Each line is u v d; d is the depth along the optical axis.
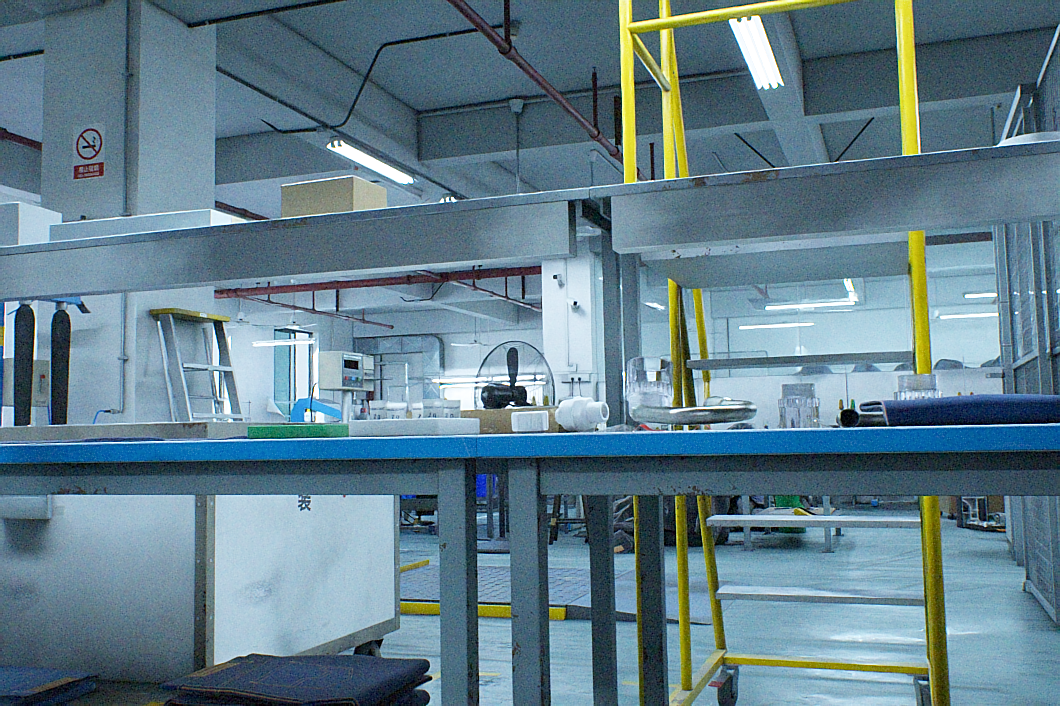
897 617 4.416
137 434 2.678
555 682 3.371
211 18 5.425
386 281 14.107
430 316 21.995
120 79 5.153
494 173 10.243
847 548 7.021
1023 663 3.514
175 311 5.038
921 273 2.068
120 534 2.675
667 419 1.417
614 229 1.885
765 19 5.785
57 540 2.741
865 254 2.252
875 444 1.184
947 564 6.100
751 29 5.721
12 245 2.445
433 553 7.198
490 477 8.203
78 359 5.102
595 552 2.033
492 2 6.499
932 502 2.027
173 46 5.368
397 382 22.407
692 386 2.793
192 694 1.873
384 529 3.465
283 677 1.856
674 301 2.669
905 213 1.719
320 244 2.089
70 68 5.267
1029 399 1.165
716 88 7.815
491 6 6.559
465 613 1.369
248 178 9.162
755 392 11.819
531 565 1.343
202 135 5.558
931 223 1.704
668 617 4.403
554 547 7.435
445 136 8.545
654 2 6.546
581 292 12.454
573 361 12.418
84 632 2.688
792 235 1.779
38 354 5.189
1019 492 1.167
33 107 8.349
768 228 1.792
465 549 1.376
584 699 3.147
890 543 7.277
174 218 2.245
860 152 10.182
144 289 2.257
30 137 9.161
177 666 2.585
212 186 5.618
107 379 5.033
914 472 1.205
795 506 8.123
